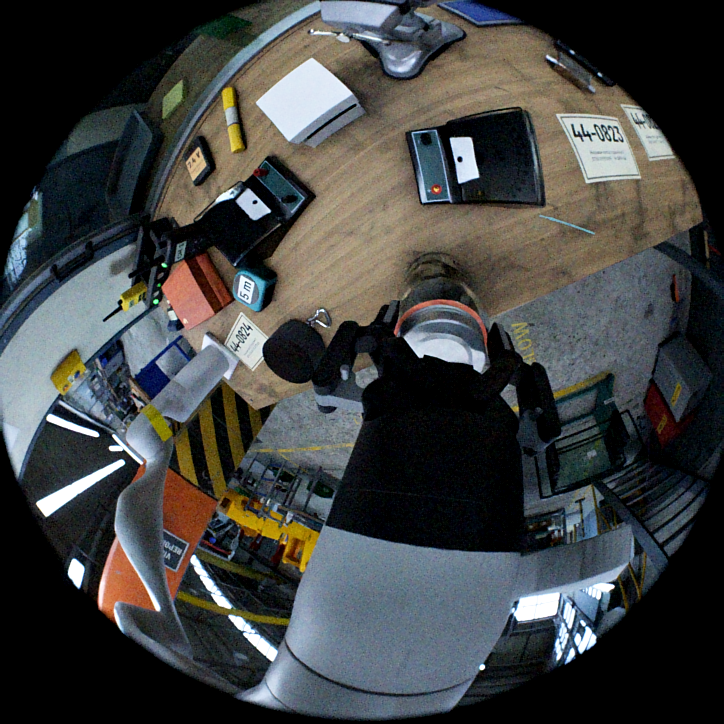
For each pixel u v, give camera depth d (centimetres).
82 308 24.4
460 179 17.7
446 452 5.8
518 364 12.3
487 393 9.6
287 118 14.5
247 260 27.3
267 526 563.1
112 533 84.3
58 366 20.5
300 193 24.3
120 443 787.7
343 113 16.8
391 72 11.8
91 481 126.1
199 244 29.2
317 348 39.7
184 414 39.2
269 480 338.1
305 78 10.7
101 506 101.4
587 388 124.2
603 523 223.1
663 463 74.8
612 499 120.2
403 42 6.6
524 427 9.7
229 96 13.6
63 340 20.3
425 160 18.9
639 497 76.6
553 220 19.1
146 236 28.1
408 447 6.3
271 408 146.4
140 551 11.0
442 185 20.3
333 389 11.2
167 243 22.4
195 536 69.5
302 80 10.9
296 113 14.1
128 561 28.4
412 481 5.3
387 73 12.2
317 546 5.4
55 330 15.8
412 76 12.0
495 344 15.2
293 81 10.9
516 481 5.3
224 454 107.3
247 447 121.0
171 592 35.3
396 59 9.7
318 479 333.7
